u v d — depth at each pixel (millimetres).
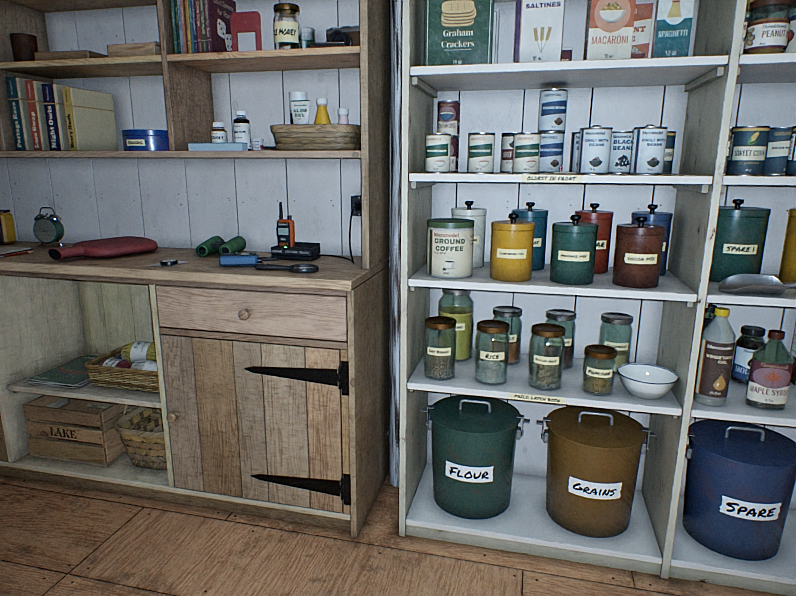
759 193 1604
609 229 1608
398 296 1830
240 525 1779
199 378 1720
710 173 1333
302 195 1931
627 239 1426
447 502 1736
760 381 1433
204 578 1551
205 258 1860
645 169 1367
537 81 1520
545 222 1651
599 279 1545
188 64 1736
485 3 1393
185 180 2025
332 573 1572
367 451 1777
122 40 1961
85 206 2150
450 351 1612
